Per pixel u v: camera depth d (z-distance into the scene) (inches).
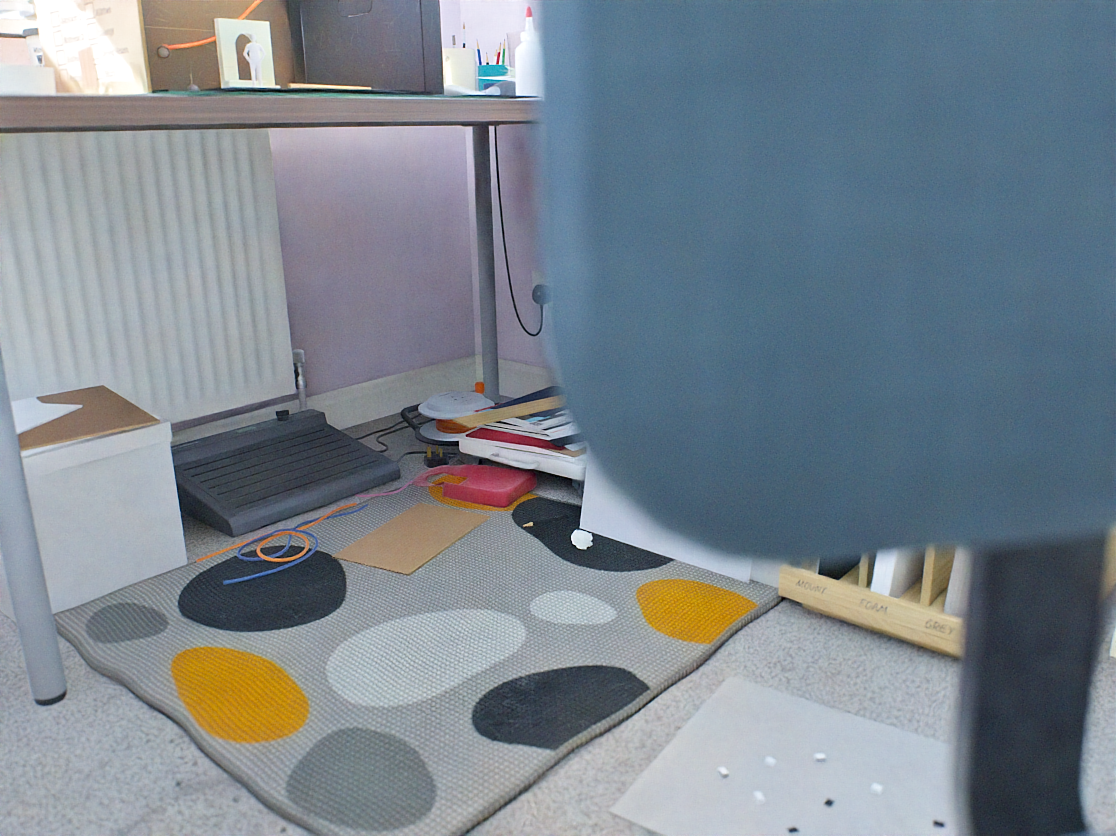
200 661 49.10
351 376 89.24
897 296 10.51
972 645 14.42
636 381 10.39
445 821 37.10
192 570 59.16
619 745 42.28
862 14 9.75
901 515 11.35
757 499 10.94
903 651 49.33
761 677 47.30
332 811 37.74
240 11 62.85
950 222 10.44
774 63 9.69
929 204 10.35
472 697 45.65
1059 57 10.28
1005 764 14.90
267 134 74.36
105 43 49.02
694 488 10.82
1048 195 10.61
